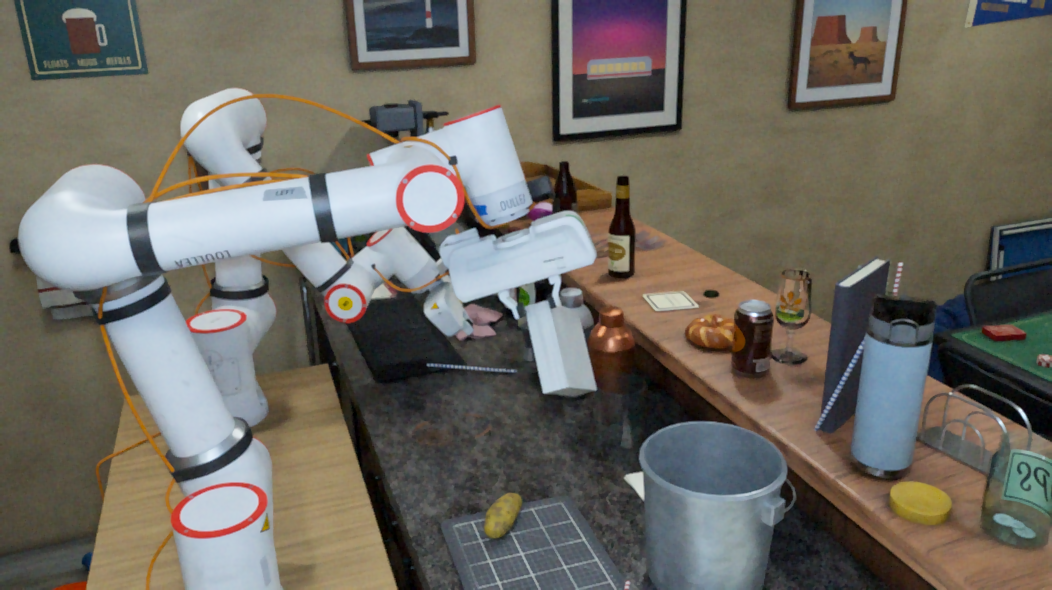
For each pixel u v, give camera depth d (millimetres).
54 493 2721
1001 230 3821
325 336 2782
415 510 1368
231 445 1152
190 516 1053
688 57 3009
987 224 3797
